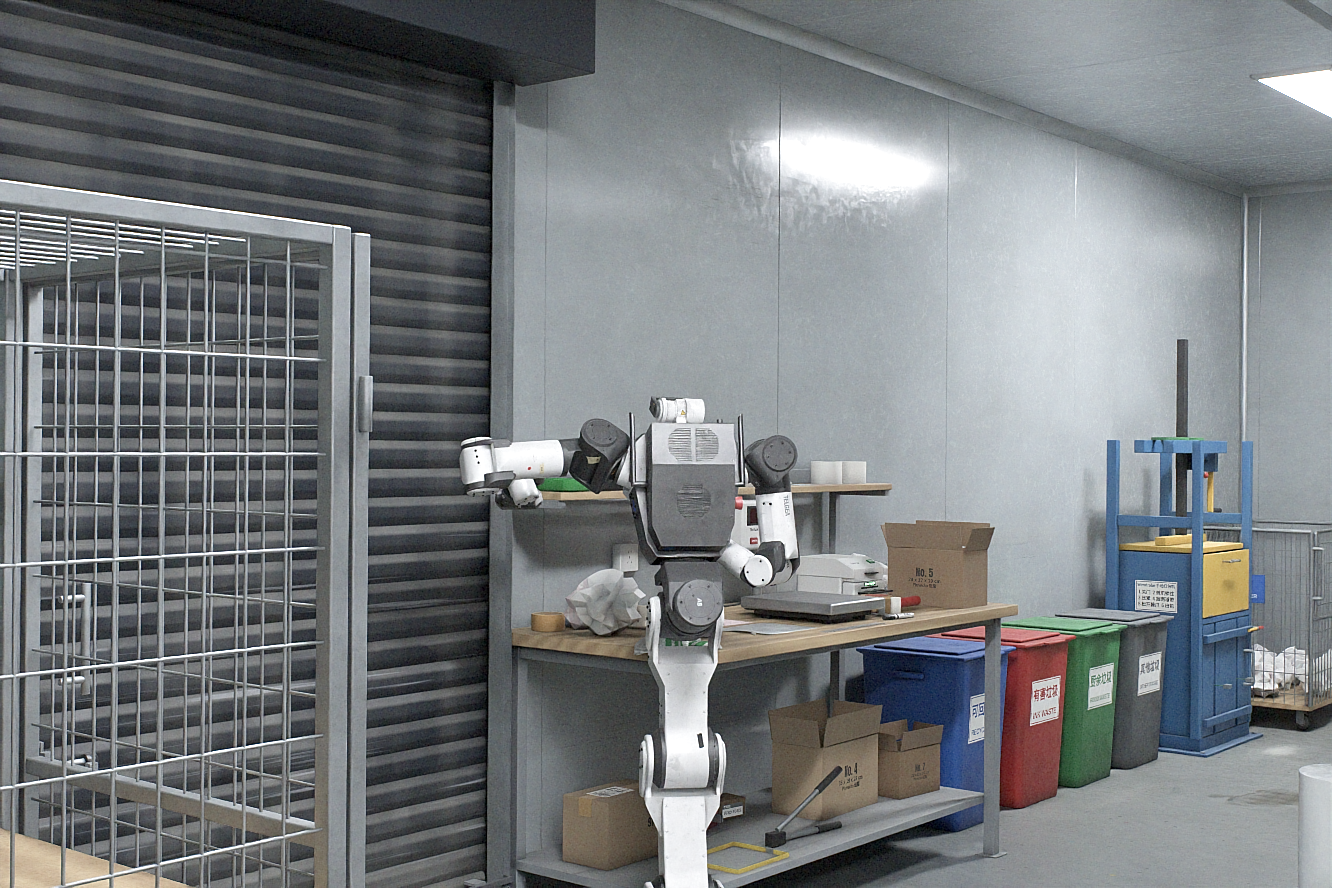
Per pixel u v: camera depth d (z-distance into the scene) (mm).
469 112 4528
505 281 4598
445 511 4455
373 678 4264
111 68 3673
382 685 4285
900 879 5203
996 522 7011
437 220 4442
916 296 6484
